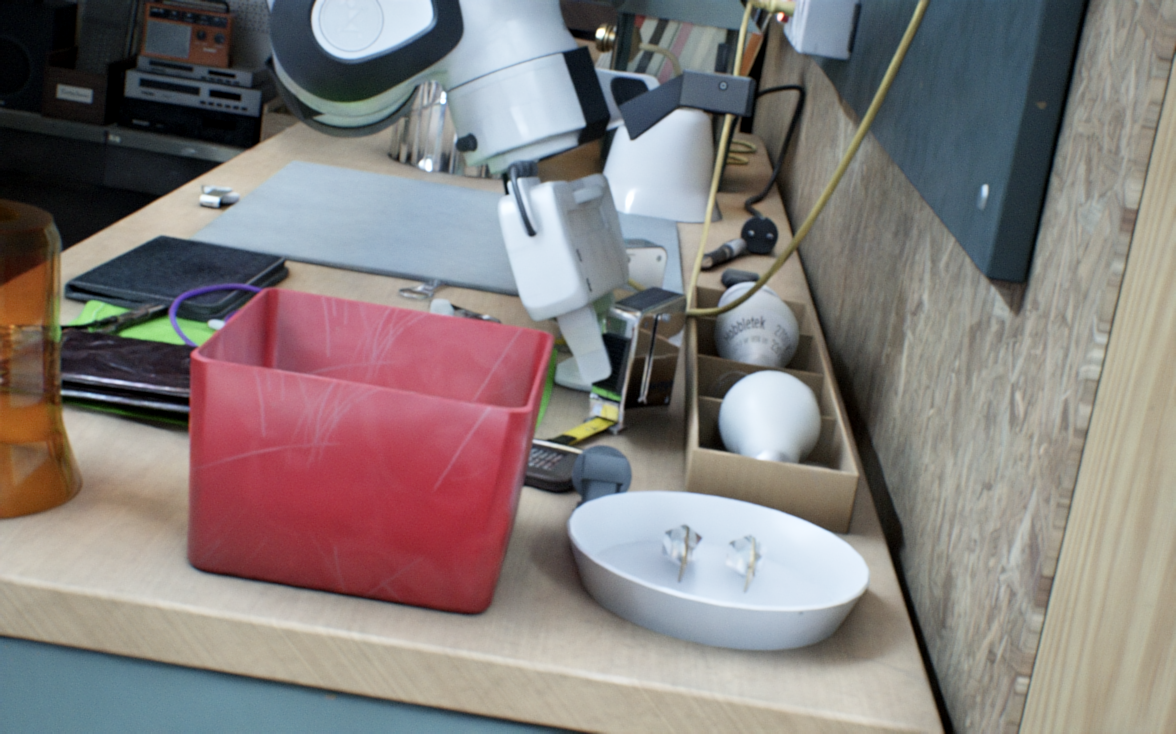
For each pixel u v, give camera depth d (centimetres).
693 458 98.5
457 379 91.9
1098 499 67.7
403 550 79.3
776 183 242.0
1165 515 67.7
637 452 107.9
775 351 123.4
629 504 92.2
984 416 83.7
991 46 86.6
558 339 129.8
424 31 105.2
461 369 91.8
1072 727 69.9
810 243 181.1
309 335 91.9
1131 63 67.5
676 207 188.6
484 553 79.1
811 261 177.1
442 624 79.0
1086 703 69.7
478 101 108.0
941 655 84.7
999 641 73.7
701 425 110.3
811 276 174.7
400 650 76.7
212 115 560.3
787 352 125.6
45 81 559.0
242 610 77.2
